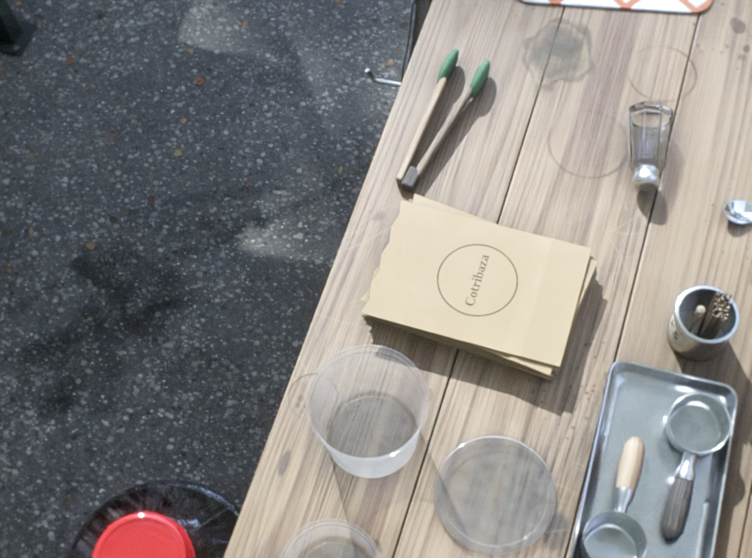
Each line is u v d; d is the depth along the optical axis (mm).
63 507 2001
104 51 2439
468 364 1164
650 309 1181
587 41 1335
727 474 1101
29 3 2509
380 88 2363
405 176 1248
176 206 2261
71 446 2051
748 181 1243
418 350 1173
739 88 1297
